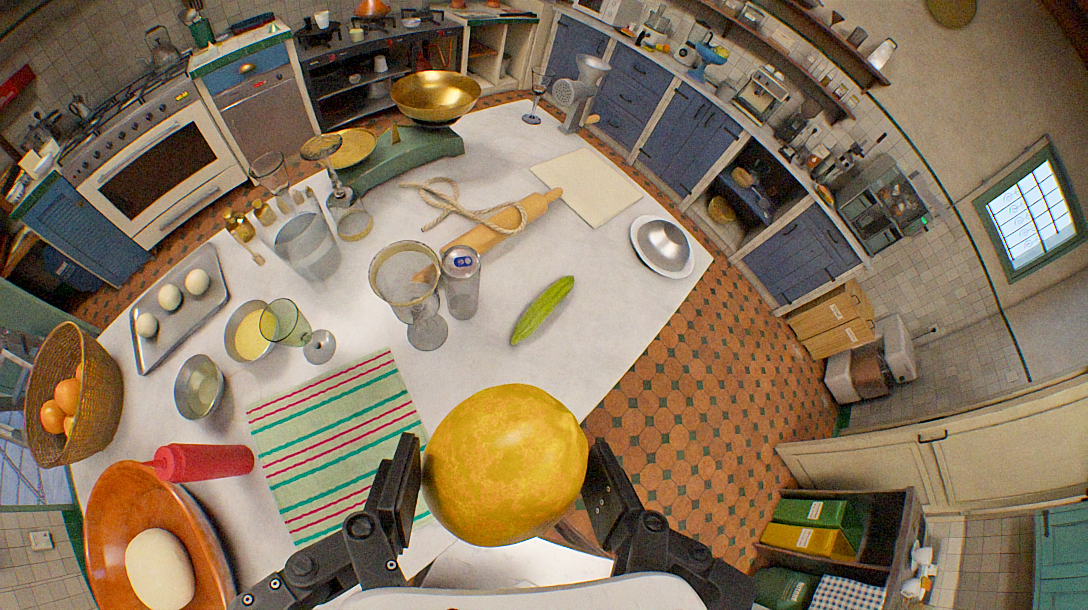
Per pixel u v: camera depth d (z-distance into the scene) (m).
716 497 1.296
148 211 0.786
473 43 1.992
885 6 0.554
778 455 1.496
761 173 1.817
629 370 1.502
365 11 1.158
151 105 0.513
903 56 0.661
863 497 0.850
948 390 0.921
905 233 1.003
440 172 0.649
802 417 1.681
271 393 0.367
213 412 0.315
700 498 1.278
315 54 1.078
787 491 1.310
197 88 0.691
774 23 1.163
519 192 0.678
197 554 0.193
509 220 0.567
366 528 0.064
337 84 1.413
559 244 0.638
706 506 1.263
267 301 0.424
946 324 1.118
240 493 0.282
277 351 0.397
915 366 1.205
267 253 0.458
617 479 0.102
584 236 0.667
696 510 1.244
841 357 1.812
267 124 1.157
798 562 0.919
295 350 0.409
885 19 0.608
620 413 1.390
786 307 1.908
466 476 0.096
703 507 1.258
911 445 0.695
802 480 1.389
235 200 1.302
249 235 0.449
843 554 0.859
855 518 0.910
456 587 0.422
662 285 0.665
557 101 0.709
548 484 0.095
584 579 0.480
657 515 0.088
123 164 0.513
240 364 0.365
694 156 1.849
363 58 1.601
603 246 0.668
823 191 1.300
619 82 1.877
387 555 0.058
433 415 0.434
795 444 1.359
